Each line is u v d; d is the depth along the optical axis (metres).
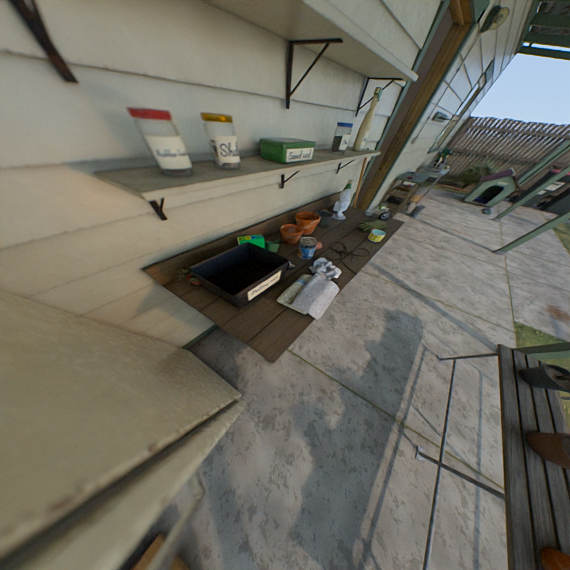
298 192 0.996
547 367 0.846
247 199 0.754
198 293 0.662
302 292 0.654
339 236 1.064
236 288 0.649
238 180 0.440
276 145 0.537
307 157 0.626
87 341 0.397
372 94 0.909
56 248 0.416
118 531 0.148
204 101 0.439
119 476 0.196
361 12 0.584
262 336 0.558
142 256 0.584
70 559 0.119
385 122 1.226
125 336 0.593
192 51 0.368
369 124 0.844
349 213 1.332
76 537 0.131
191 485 0.320
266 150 0.571
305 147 0.586
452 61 1.362
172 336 1.016
